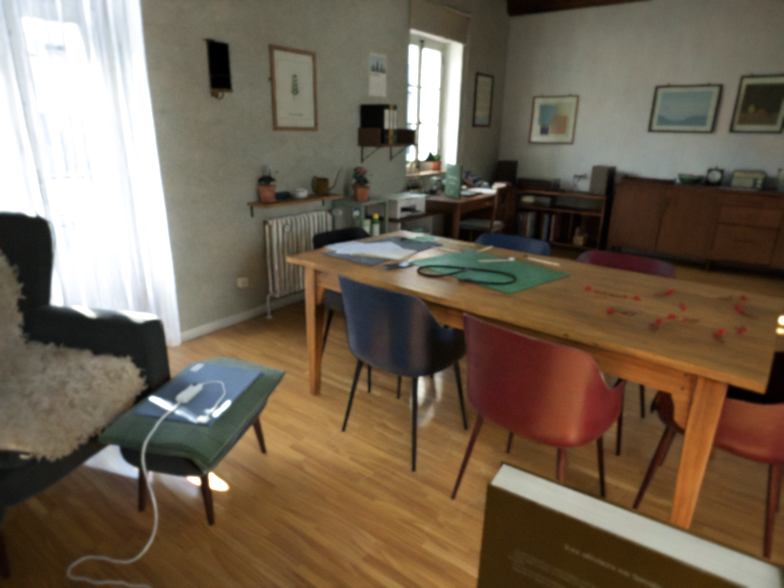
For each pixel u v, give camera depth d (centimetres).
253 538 172.9
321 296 243.1
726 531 179.5
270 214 366.6
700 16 498.8
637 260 241.4
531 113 619.5
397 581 157.5
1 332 201.0
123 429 166.9
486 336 157.2
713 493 198.4
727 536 177.3
